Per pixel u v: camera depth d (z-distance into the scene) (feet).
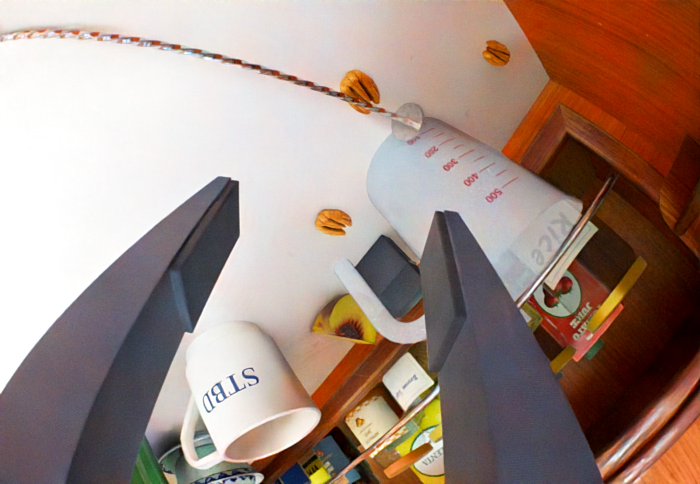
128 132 0.459
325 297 1.019
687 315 1.208
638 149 0.761
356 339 1.020
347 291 1.061
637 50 0.427
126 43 0.353
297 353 1.134
